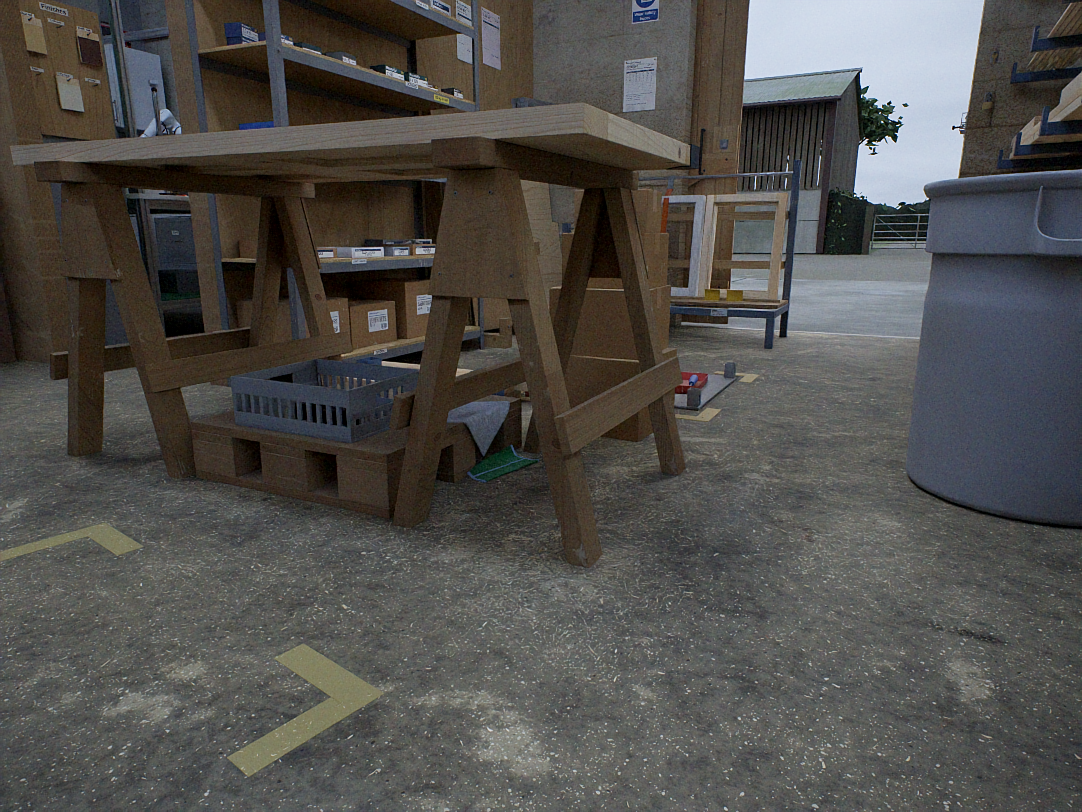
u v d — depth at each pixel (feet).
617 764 2.716
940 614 3.798
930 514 5.140
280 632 3.608
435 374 4.500
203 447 5.768
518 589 4.032
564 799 2.550
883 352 12.139
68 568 4.313
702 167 15.028
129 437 7.047
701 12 14.529
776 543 4.643
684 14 14.095
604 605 3.861
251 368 6.484
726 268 15.314
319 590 4.026
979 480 5.120
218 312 9.162
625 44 14.710
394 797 2.561
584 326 6.951
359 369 6.170
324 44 10.268
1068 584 4.140
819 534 4.786
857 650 3.464
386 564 4.338
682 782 2.631
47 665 3.359
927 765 2.732
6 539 4.726
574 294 6.029
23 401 8.540
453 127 4.018
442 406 4.684
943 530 4.866
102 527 4.898
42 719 2.993
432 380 4.520
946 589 4.064
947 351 5.232
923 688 3.185
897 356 11.741
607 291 6.780
